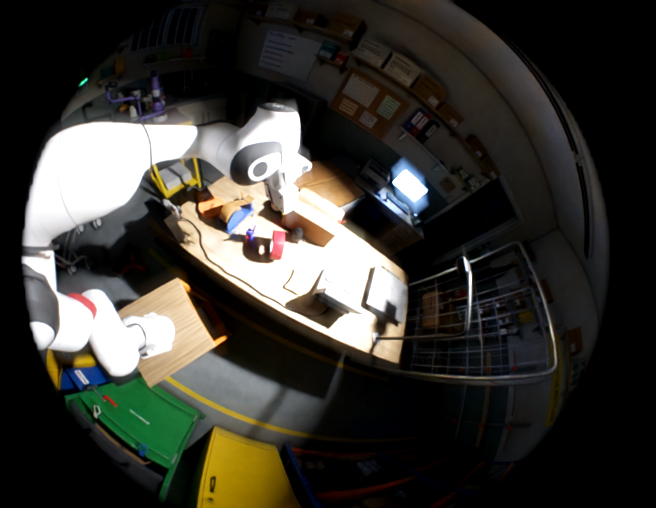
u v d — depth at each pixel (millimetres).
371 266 1025
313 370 1319
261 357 1199
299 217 779
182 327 504
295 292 718
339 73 1200
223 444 587
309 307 728
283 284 725
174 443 327
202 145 209
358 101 1415
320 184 1315
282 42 958
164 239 918
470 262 831
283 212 442
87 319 112
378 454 941
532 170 851
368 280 959
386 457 864
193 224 640
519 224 1407
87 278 651
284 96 1516
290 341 1369
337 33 693
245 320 1287
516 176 1062
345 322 770
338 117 1677
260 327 1315
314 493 345
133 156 87
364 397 1355
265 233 800
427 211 2200
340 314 779
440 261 2806
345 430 1102
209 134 200
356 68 1094
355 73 1142
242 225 762
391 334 855
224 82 1421
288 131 225
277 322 1401
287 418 1009
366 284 938
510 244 582
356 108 1495
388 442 1132
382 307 849
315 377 1293
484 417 791
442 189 1824
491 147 1060
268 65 1255
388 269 1090
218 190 783
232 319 1242
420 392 1635
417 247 3178
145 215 1184
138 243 1063
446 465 561
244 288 641
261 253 744
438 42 493
